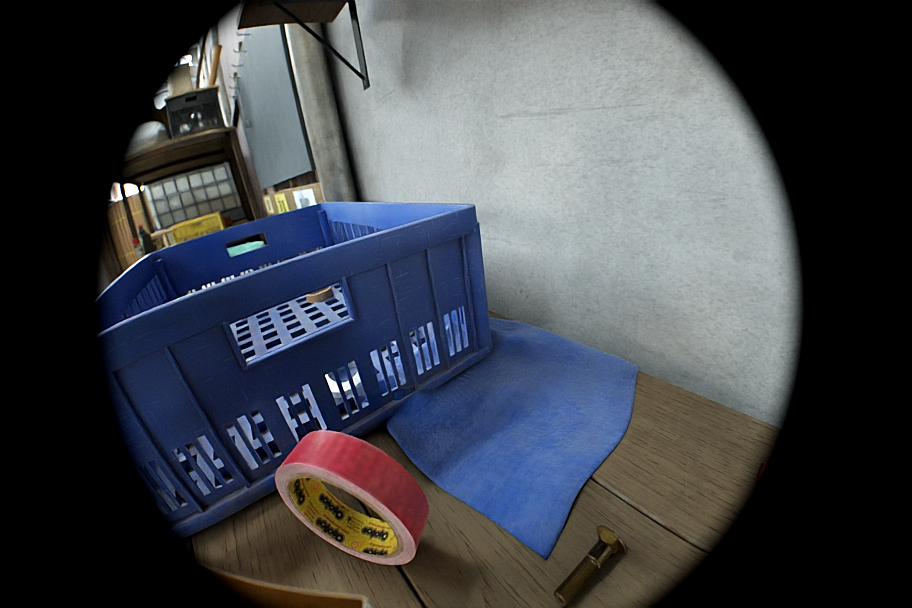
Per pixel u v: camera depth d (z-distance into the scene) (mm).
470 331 374
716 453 229
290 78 873
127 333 171
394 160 727
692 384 350
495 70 419
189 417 212
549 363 374
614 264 386
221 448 226
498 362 391
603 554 175
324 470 163
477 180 531
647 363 393
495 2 373
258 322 617
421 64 534
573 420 294
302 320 585
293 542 223
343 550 212
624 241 365
